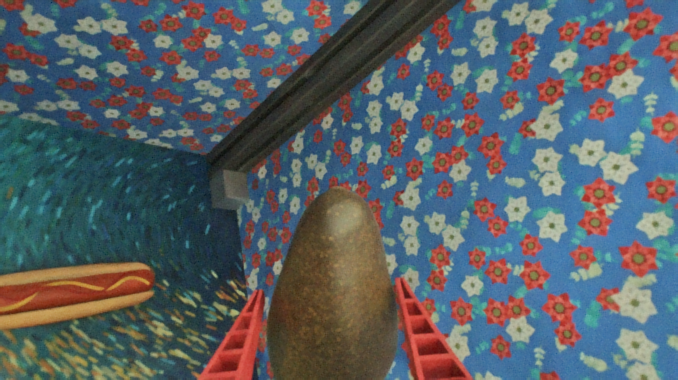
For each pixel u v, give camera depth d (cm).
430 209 37.8
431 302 36.4
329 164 47.8
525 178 32.4
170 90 46.9
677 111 26.6
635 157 27.7
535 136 32.3
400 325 38.2
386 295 18.3
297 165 51.8
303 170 50.8
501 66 35.1
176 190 54.6
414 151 39.9
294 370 18.0
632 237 27.2
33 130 46.1
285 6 40.0
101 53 40.3
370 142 44.0
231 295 53.3
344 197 16.7
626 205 27.7
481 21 37.0
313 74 47.3
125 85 44.7
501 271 32.6
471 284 34.1
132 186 50.8
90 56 40.4
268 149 54.7
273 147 54.5
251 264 55.4
